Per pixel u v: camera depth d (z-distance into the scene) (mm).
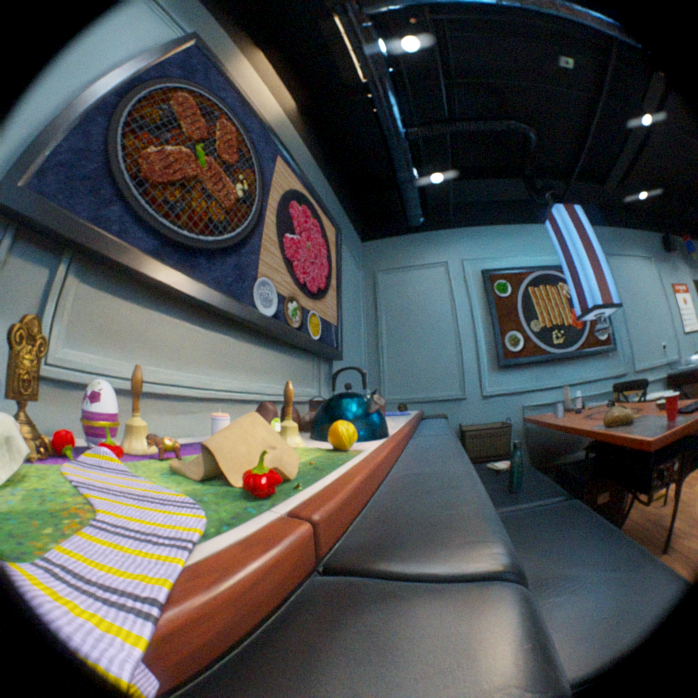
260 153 786
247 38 564
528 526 565
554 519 540
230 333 749
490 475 1203
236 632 63
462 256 2228
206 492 210
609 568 191
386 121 1133
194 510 154
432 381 2096
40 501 54
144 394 432
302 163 1316
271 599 100
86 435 198
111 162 249
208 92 444
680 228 1060
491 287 2007
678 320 1115
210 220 579
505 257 2063
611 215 1640
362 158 2034
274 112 964
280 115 1028
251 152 729
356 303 2192
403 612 98
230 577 86
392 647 66
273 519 178
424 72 1051
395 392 2183
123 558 61
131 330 412
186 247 505
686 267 1041
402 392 2162
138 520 107
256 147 756
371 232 2622
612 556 221
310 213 1243
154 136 331
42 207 129
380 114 1089
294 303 1034
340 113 1501
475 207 2279
